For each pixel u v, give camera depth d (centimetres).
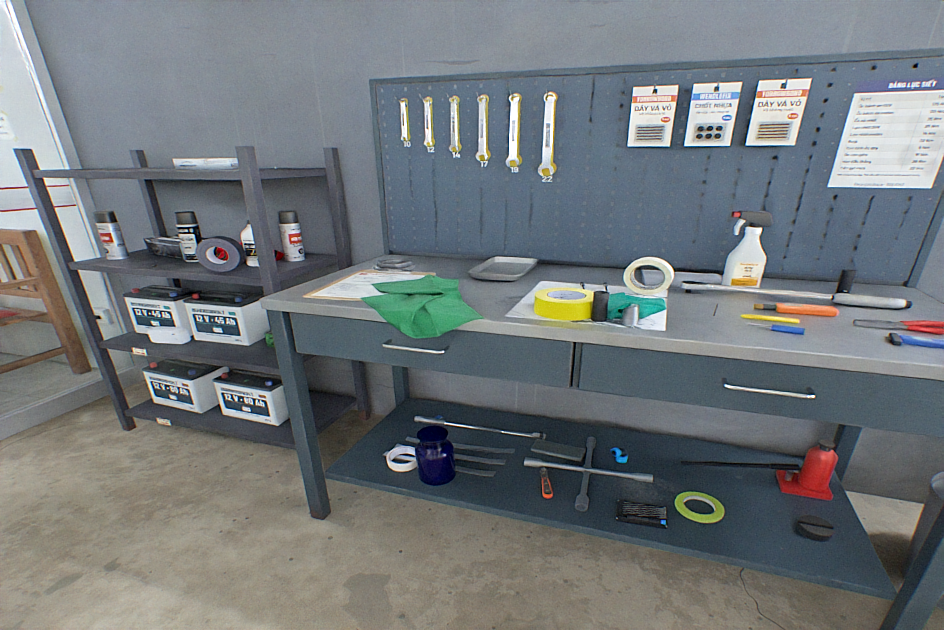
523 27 140.0
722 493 141.4
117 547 144.7
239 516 157.0
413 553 142.2
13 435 203.2
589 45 136.9
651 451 161.7
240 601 127.0
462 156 154.4
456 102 147.2
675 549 122.8
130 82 187.3
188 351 179.1
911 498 162.0
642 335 97.6
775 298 122.4
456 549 143.6
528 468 153.3
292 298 123.6
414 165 160.3
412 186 163.5
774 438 167.8
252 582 132.6
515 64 144.5
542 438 167.0
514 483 146.3
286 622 121.3
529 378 110.7
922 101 115.8
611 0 131.1
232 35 167.2
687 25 128.4
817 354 88.7
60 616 123.2
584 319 106.6
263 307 124.5
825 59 117.8
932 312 111.3
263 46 165.5
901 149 120.6
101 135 202.1
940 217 123.6
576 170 145.8
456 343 112.7
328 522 154.3
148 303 189.1
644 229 146.9
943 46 115.5
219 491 168.7
